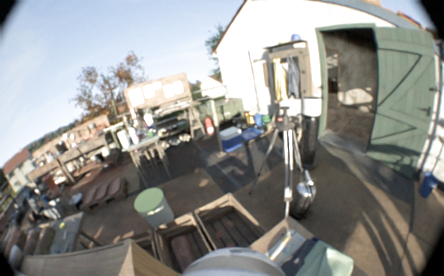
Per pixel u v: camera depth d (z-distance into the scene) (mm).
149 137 1889
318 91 2032
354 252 534
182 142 3410
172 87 3489
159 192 1318
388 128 994
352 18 886
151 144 2437
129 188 1993
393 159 947
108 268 87
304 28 1681
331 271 168
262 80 3190
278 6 1820
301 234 325
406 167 711
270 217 1196
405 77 535
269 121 3075
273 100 3133
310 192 870
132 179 2231
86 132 2672
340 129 2392
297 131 2265
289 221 382
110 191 1680
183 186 1892
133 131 1704
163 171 2351
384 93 939
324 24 1338
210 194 1669
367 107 2830
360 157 1481
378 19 534
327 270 176
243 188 1657
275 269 53
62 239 385
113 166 2866
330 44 3148
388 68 746
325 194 1212
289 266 242
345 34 2477
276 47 2237
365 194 949
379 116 1111
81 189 2053
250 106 4014
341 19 1048
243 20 2760
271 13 2044
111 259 100
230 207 1324
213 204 1209
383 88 931
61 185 2264
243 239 1047
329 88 5789
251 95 3785
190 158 2613
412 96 507
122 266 95
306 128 1494
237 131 2531
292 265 241
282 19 1933
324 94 1961
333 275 155
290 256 267
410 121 606
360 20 796
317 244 256
